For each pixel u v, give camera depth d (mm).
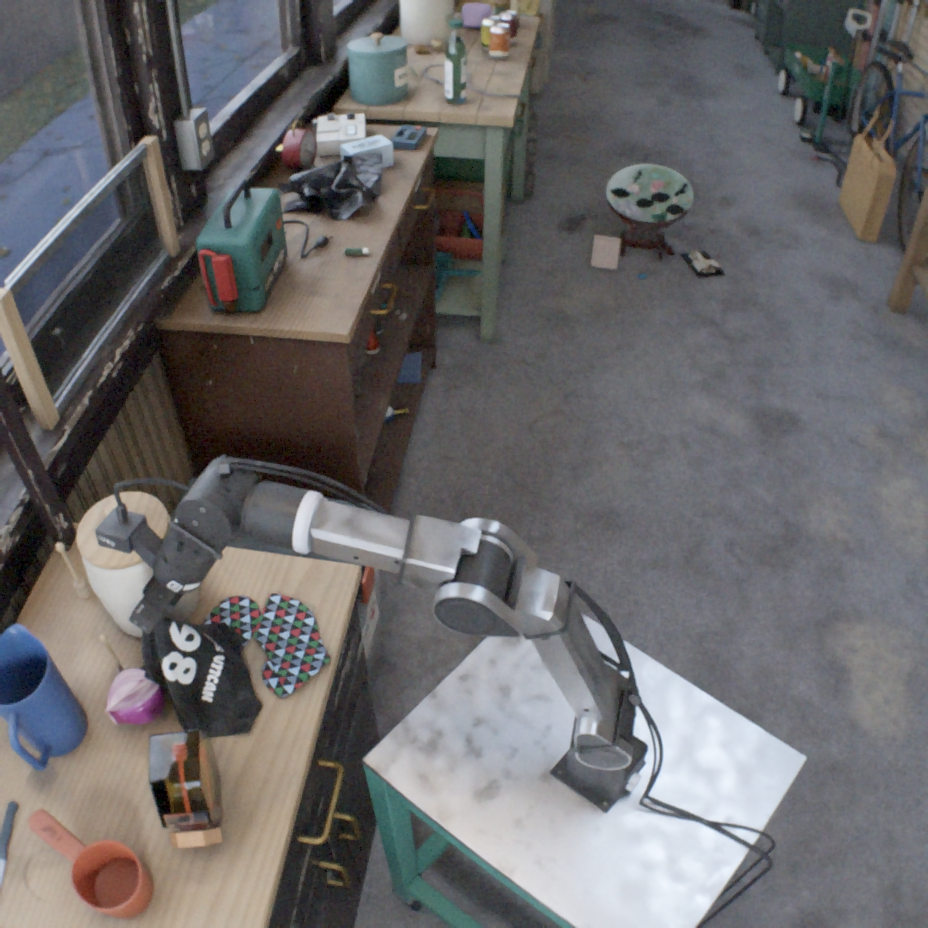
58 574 1117
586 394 2632
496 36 2477
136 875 819
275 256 1552
